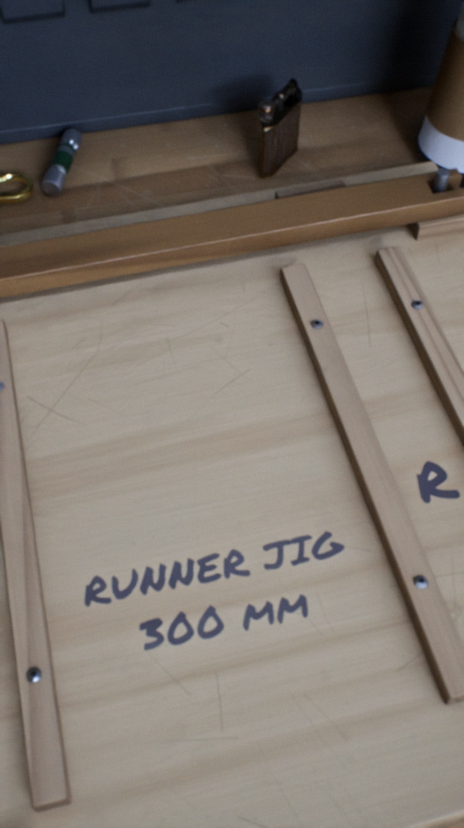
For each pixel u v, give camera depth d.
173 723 0.358
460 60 0.512
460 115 0.530
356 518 0.412
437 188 0.504
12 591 0.381
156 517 0.412
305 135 0.600
